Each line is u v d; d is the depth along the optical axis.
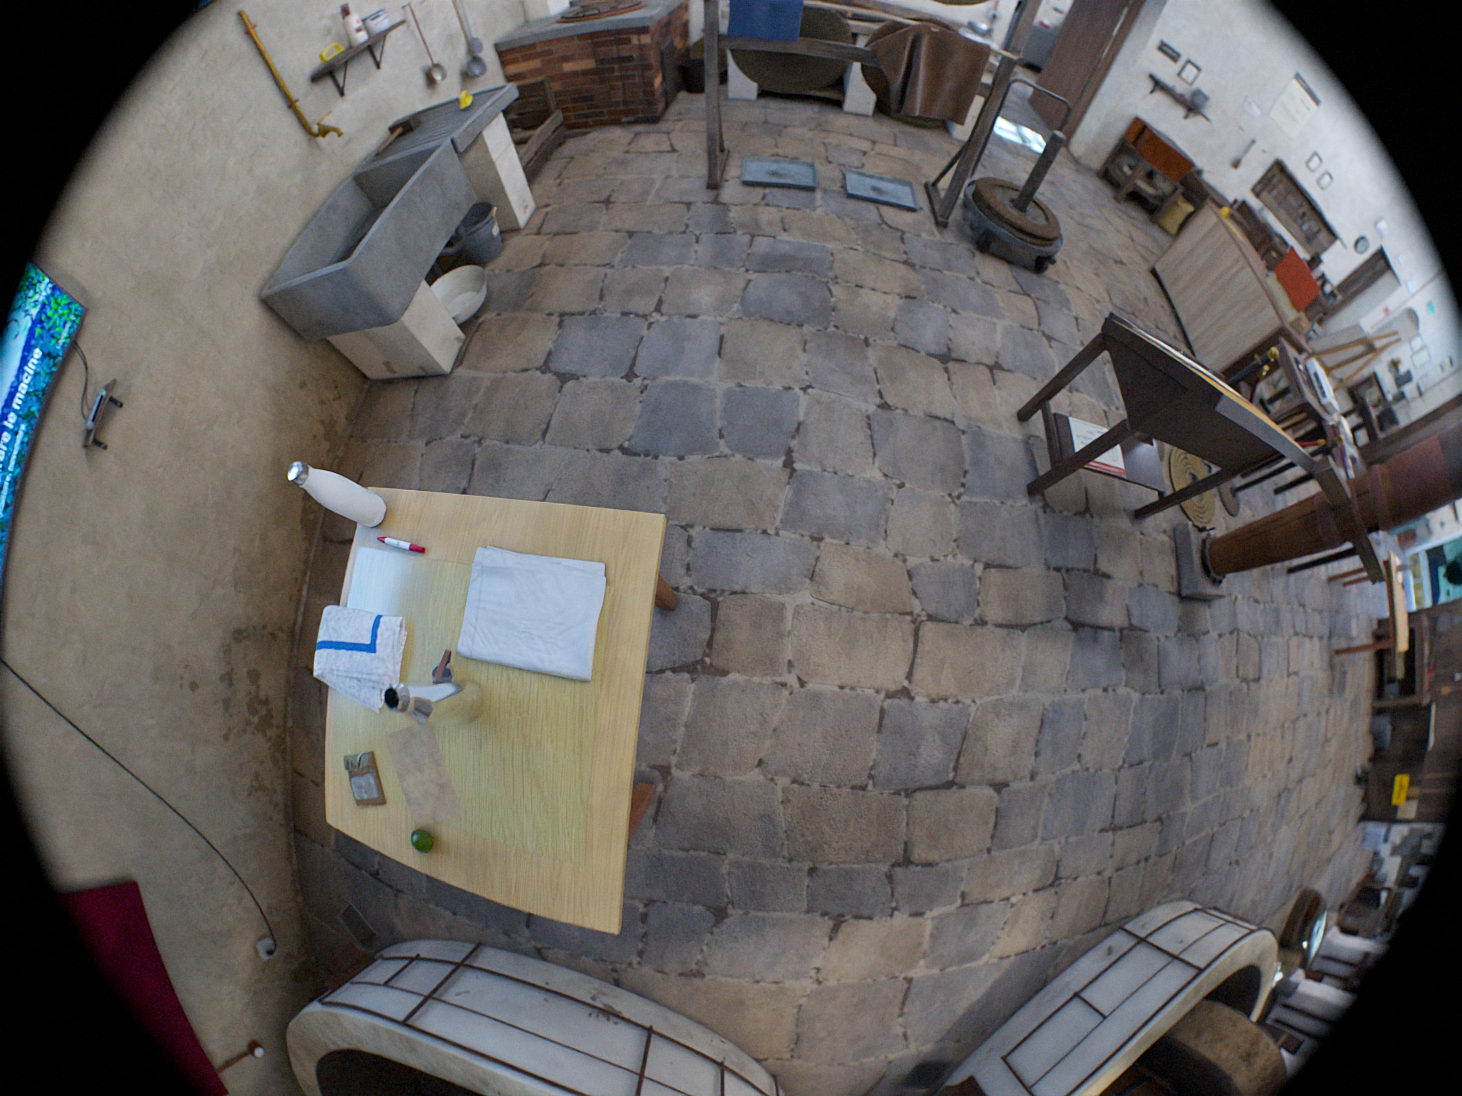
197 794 0.698
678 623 1.459
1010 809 1.308
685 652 1.438
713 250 1.861
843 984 1.145
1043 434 1.670
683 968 1.163
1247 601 1.505
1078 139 2.342
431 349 1.515
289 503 1.316
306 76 0.530
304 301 0.983
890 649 1.451
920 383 1.700
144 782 0.460
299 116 0.630
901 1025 1.079
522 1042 0.708
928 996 1.113
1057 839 1.271
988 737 1.376
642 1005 1.078
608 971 1.147
